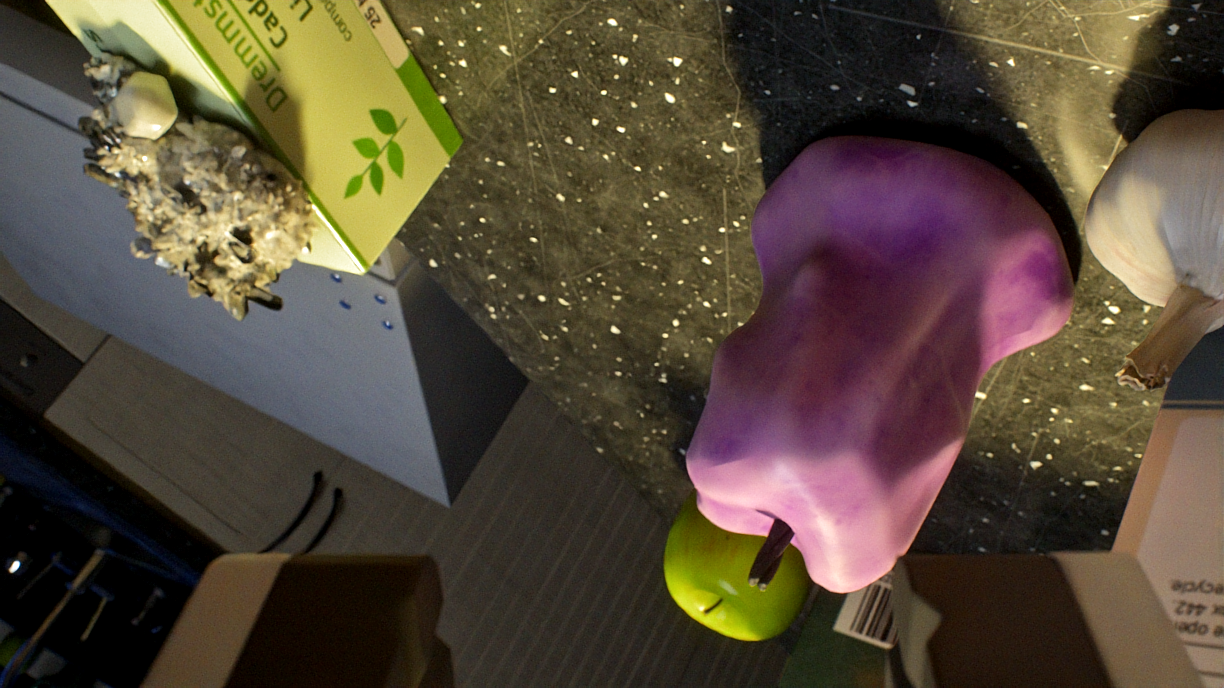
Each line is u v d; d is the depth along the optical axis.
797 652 0.550
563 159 0.441
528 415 2.402
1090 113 0.308
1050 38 0.295
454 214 0.518
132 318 1.106
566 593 2.484
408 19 0.419
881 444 0.307
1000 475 0.473
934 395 0.321
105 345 1.820
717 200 0.415
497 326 0.591
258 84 0.381
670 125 0.394
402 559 0.080
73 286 1.114
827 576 0.320
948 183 0.323
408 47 0.431
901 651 0.079
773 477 0.310
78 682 2.402
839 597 0.560
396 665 0.072
